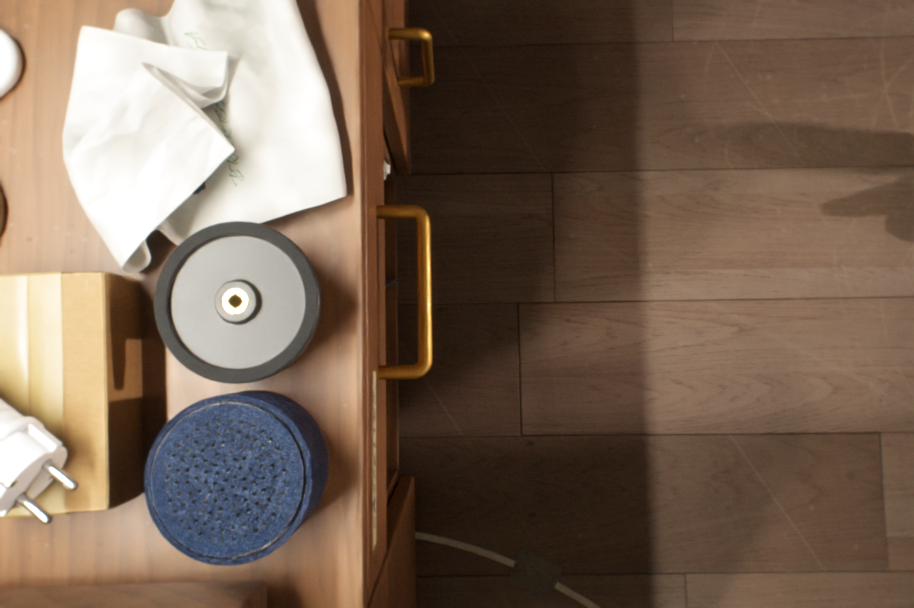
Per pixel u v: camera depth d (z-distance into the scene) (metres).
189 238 0.389
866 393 1.081
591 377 1.083
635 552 1.065
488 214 1.100
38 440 0.354
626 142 1.108
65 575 0.417
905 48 1.119
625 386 1.082
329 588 0.417
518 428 1.077
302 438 0.376
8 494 0.342
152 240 0.431
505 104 1.112
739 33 1.121
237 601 0.358
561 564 1.063
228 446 0.373
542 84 1.114
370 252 0.473
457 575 1.062
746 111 1.112
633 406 1.080
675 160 1.106
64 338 0.382
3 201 0.431
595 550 1.065
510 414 1.078
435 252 1.096
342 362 0.426
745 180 1.104
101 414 0.379
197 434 0.374
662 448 1.075
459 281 1.093
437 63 1.117
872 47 1.119
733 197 1.102
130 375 0.409
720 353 1.085
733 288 1.092
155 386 0.425
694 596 1.060
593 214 1.100
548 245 1.097
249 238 0.393
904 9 1.124
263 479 0.372
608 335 1.087
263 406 0.377
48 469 0.353
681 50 1.118
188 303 0.390
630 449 1.075
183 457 0.373
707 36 1.121
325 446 0.420
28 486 0.355
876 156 1.107
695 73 1.116
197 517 0.371
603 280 1.093
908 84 1.115
